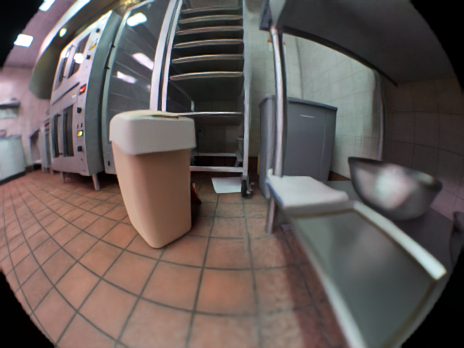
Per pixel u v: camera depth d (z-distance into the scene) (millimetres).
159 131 340
